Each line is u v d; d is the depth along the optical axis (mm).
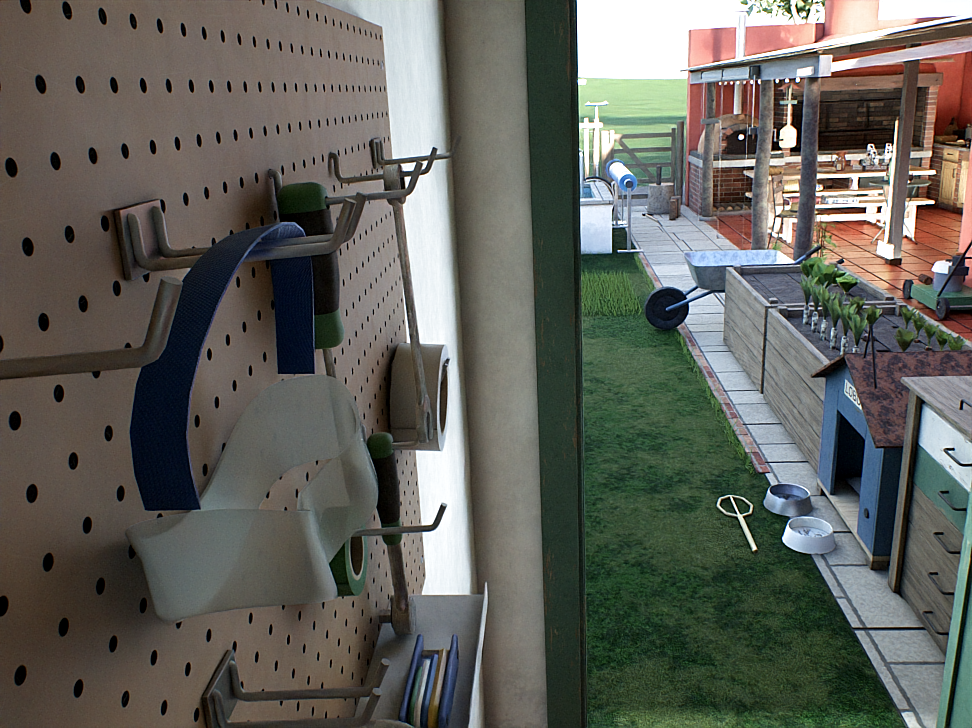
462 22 1610
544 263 1728
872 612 2993
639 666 2779
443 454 1441
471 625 796
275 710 498
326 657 611
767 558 3370
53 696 280
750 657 2794
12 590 261
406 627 767
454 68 1637
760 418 4774
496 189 1703
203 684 399
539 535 1936
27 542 269
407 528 581
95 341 312
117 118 332
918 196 12103
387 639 781
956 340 3923
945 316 6441
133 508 337
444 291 1509
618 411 4987
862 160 11980
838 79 11641
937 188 11940
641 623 3003
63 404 291
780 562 3337
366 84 795
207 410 412
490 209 1716
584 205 9652
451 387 1577
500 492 1909
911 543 2985
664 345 6207
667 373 5601
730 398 5100
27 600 268
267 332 502
